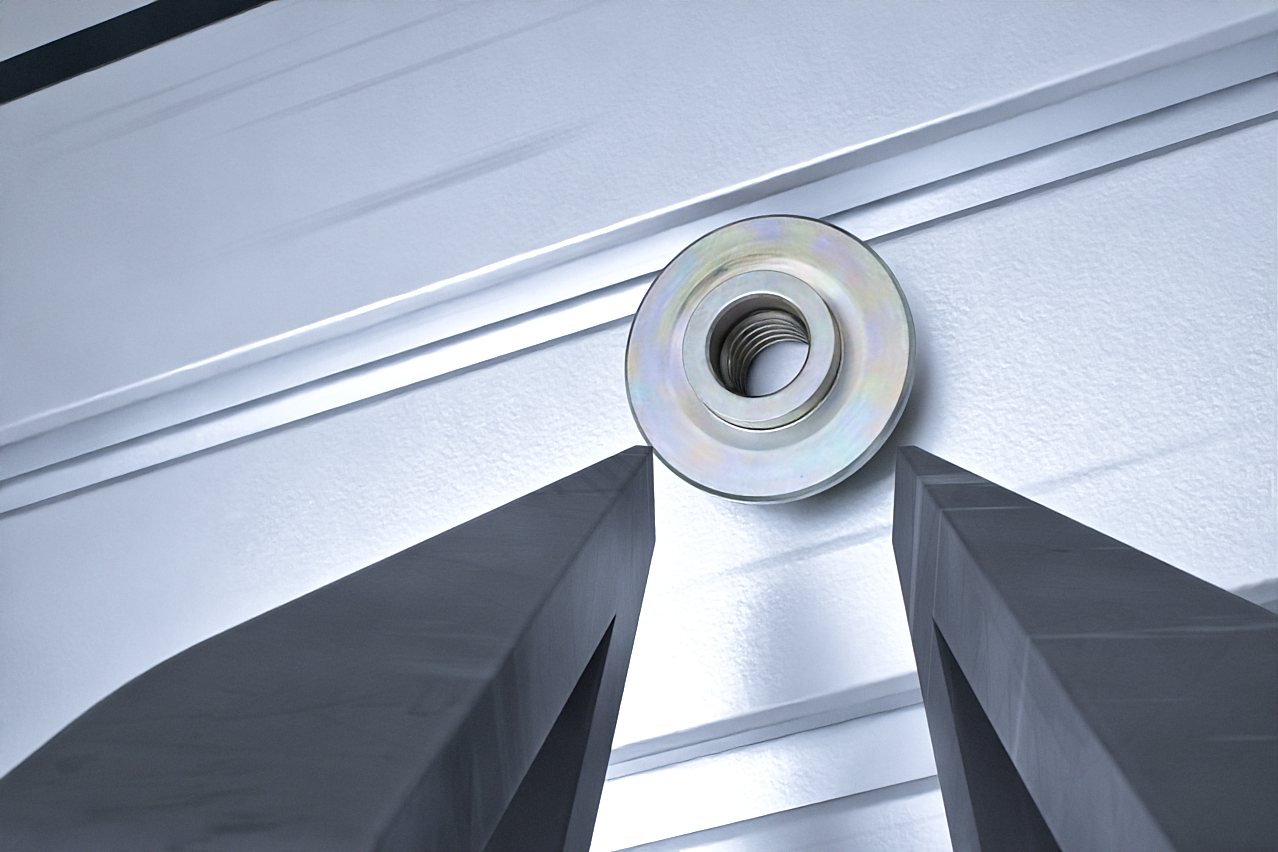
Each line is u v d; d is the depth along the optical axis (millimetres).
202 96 201
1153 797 77
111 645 186
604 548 124
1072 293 163
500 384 179
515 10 191
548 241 182
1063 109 172
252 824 75
